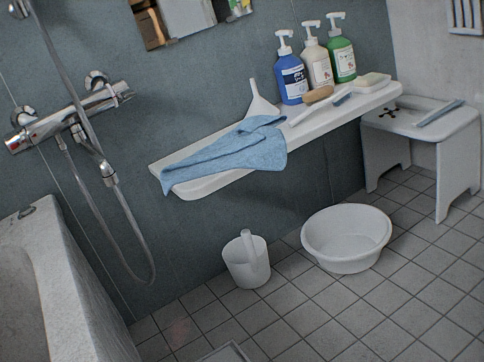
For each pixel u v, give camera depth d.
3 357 0.923
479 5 0.845
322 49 1.026
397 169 1.454
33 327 0.926
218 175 0.848
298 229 1.355
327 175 1.329
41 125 0.807
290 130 0.928
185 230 1.178
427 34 1.084
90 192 1.013
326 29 1.108
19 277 0.859
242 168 0.857
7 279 0.860
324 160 1.298
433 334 0.845
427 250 1.066
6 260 0.837
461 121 1.007
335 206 1.225
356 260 1.044
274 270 1.225
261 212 1.270
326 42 1.125
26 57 0.821
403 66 1.246
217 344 1.055
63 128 0.832
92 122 0.945
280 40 0.997
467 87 1.054
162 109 1.007
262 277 1.166
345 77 1.088
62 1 0.803
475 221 1.083
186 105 1.029
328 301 1.049
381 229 1.117
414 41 1.145
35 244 0.749
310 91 1.020
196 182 0.855
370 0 1.129
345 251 1.179
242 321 1.095
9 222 0.900
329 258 1.044
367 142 1.283
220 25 0.977
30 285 0.865
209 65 1.010
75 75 0.884
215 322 1.125
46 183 0.955
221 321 1.121
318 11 1.073
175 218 1.148
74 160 0.963
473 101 1.059
